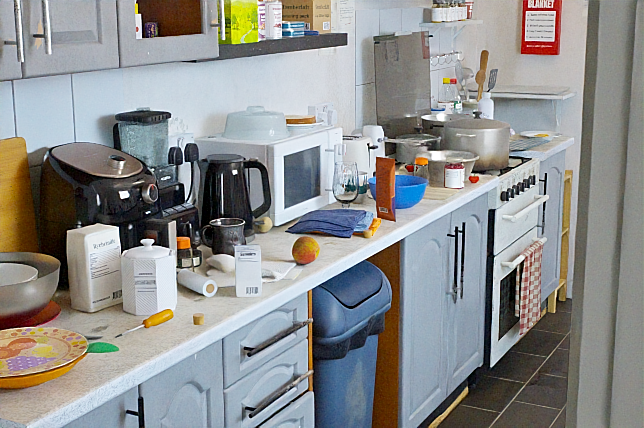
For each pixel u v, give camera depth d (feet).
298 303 8.311
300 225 9.634
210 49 8.294
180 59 7.939
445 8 14.954
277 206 9.673
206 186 9.089
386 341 10.603
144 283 7.162
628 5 0.474
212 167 9.045
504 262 13.034
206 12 8.192
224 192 9.048
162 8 8.538
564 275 17.129
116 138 8.850
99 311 7.326
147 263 7.132
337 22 12.558
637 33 0.457
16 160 7.775
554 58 16.701
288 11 10.788
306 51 11.920
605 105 0.488
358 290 9.557
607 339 0.511
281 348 8.126
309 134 10.219
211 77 10.198
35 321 7.057
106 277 7.337
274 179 9.608
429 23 14.809
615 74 0.483
